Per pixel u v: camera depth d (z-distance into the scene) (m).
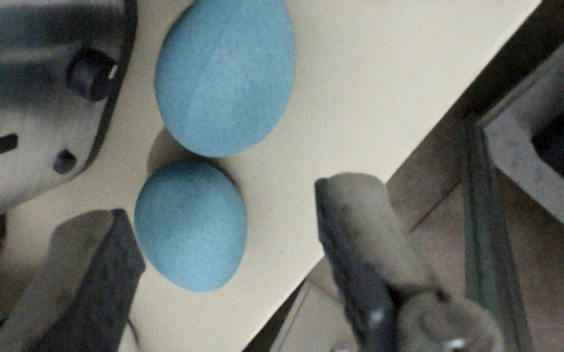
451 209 1.153
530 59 0.946
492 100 1.008
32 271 0.357
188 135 0.174
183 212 0.198
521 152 0.891
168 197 0.199
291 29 0.171
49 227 0.324
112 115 0.257
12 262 0.362
